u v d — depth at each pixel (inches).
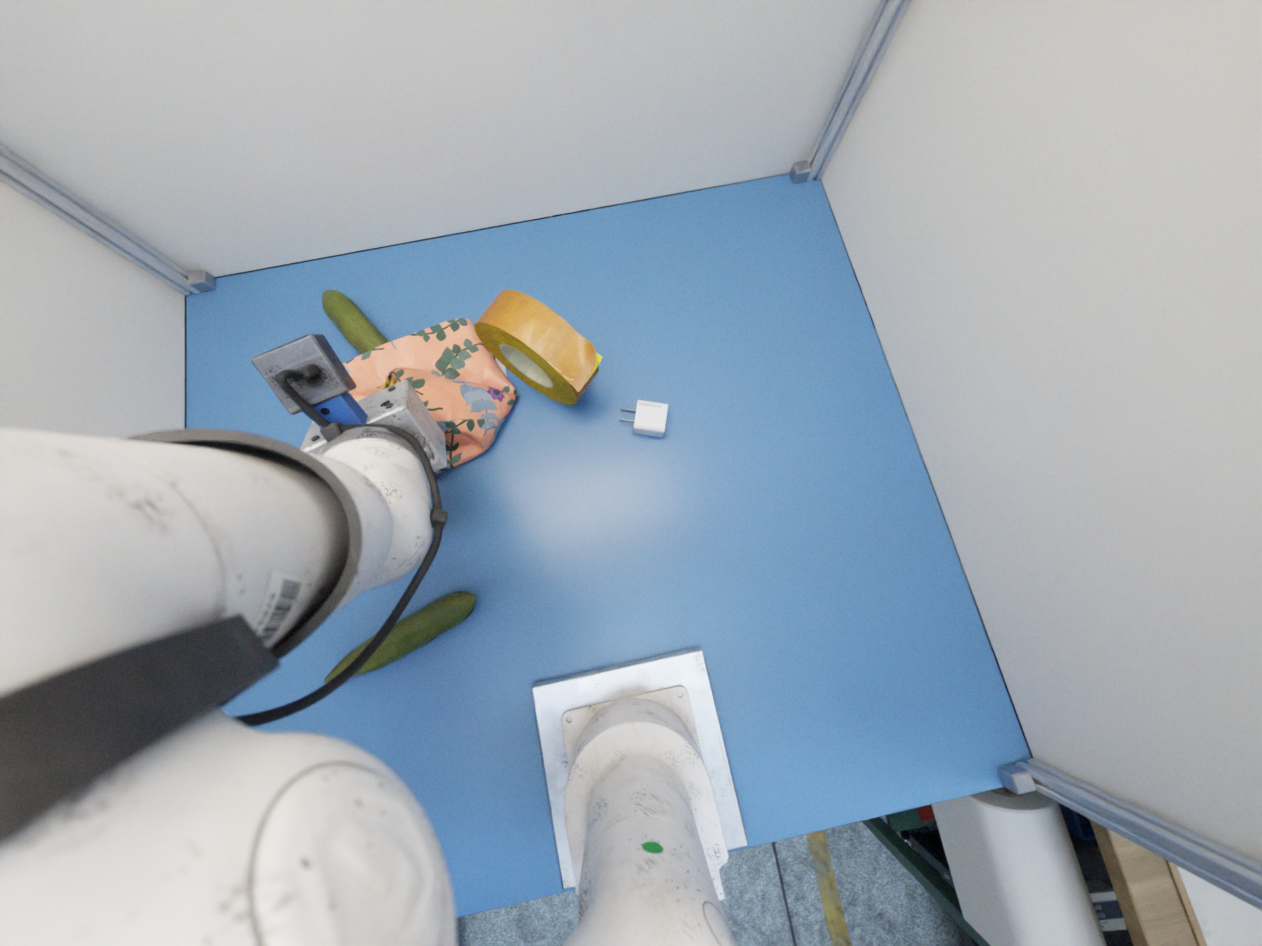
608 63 16.54
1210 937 18.24
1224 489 10.48
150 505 3.74
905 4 15.98
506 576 19.04
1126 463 12.32
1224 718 11.34
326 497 6.61
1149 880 18.80
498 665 18.28
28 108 14.33
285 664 18.34
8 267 15.20
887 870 46.51
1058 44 11.92
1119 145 11.10
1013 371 15.01
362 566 7.30
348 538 6.81
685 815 11.34
